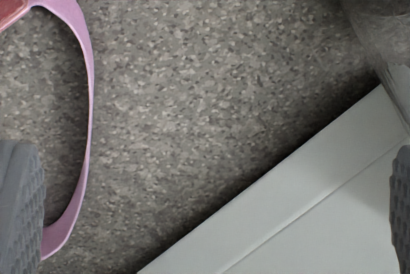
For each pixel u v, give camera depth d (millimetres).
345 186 337
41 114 344
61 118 348
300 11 332
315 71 354
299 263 336
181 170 380
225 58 341
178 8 321
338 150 349
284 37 339
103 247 406
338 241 327
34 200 166
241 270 357
